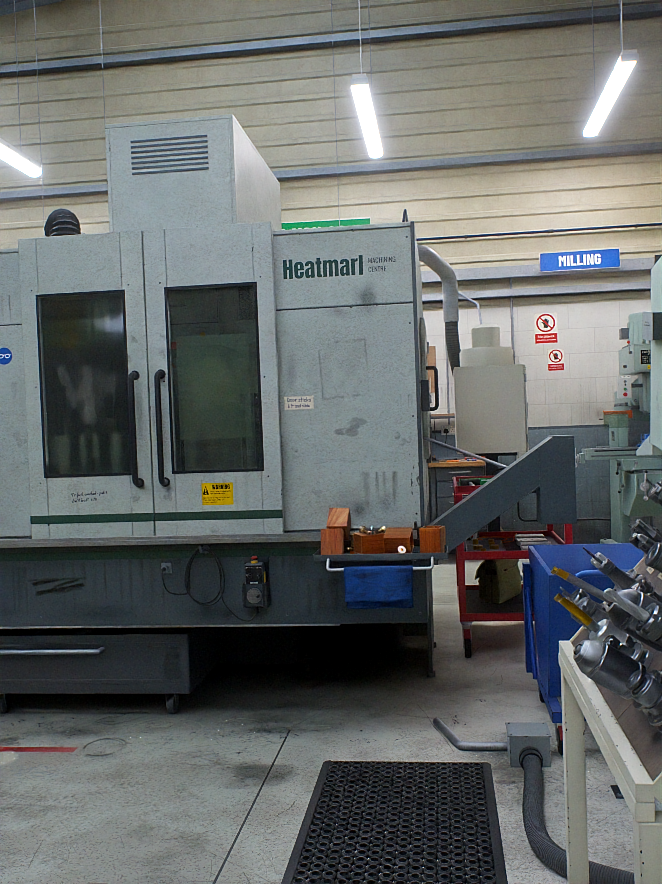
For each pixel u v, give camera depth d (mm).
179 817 2742
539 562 3395
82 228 8394
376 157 7443
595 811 2675
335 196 8080
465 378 5339
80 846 2573
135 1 8263
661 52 7682
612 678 1229
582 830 1784
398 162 7881
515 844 2486
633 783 1107
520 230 7880
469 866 2354
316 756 3207
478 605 4792
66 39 8357
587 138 7764
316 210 8106
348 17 8015
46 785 3034
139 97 8284
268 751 3275
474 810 2692
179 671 3684
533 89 7829
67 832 2667
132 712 3795
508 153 7873
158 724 3626
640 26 7692
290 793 2891
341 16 8023
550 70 7805
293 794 2882
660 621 1147
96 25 8315
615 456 6861
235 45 8035
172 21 8202
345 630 5170
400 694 3906
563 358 7838
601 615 1625
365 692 3955
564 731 1789
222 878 2358
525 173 7859
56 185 8413
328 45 8010
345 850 2462
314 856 2459
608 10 7615
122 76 8299
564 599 1487
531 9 7790
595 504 7843
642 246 7735
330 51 8025
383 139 8009
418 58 7947
